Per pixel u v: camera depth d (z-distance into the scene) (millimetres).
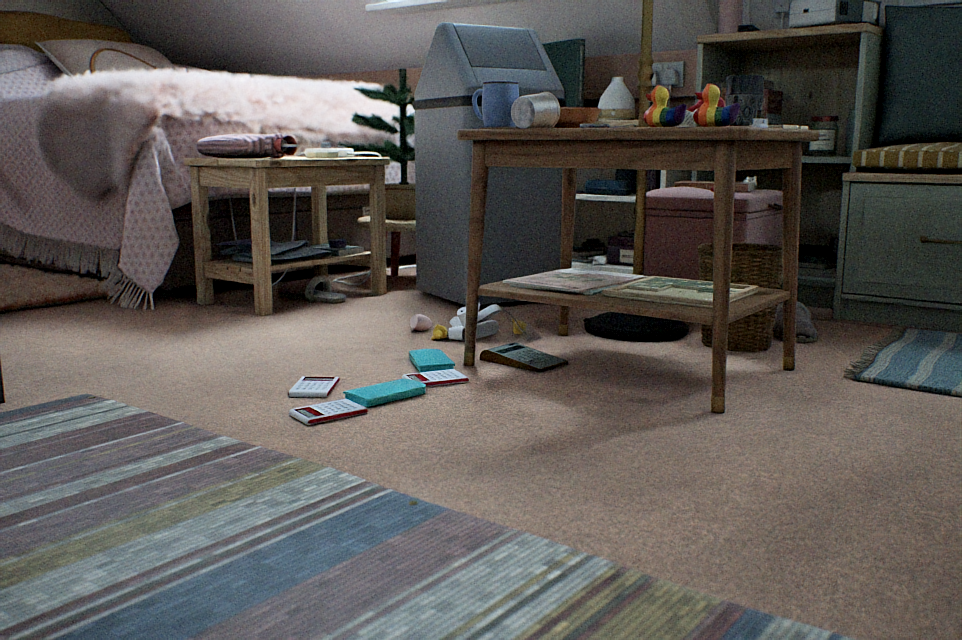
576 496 1247
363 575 1007
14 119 3089
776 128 1651
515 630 893
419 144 2824
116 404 1666
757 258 2069
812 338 2228
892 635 895
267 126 2912
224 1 4093
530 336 2294
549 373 1921
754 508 1208
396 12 3575
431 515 1171
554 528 1143
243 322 2461
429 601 950
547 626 901
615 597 960
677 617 919
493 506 1212
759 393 1771
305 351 2118
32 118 3014
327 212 3283
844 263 2498
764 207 2411
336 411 1606
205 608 934
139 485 1271
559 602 949
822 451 1435
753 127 1555
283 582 990
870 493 1262
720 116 1608
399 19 3661
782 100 2994
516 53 2690
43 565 1028
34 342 2204
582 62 3127
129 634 884
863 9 2609
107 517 1161
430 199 2790
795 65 2951
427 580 997
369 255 2921
